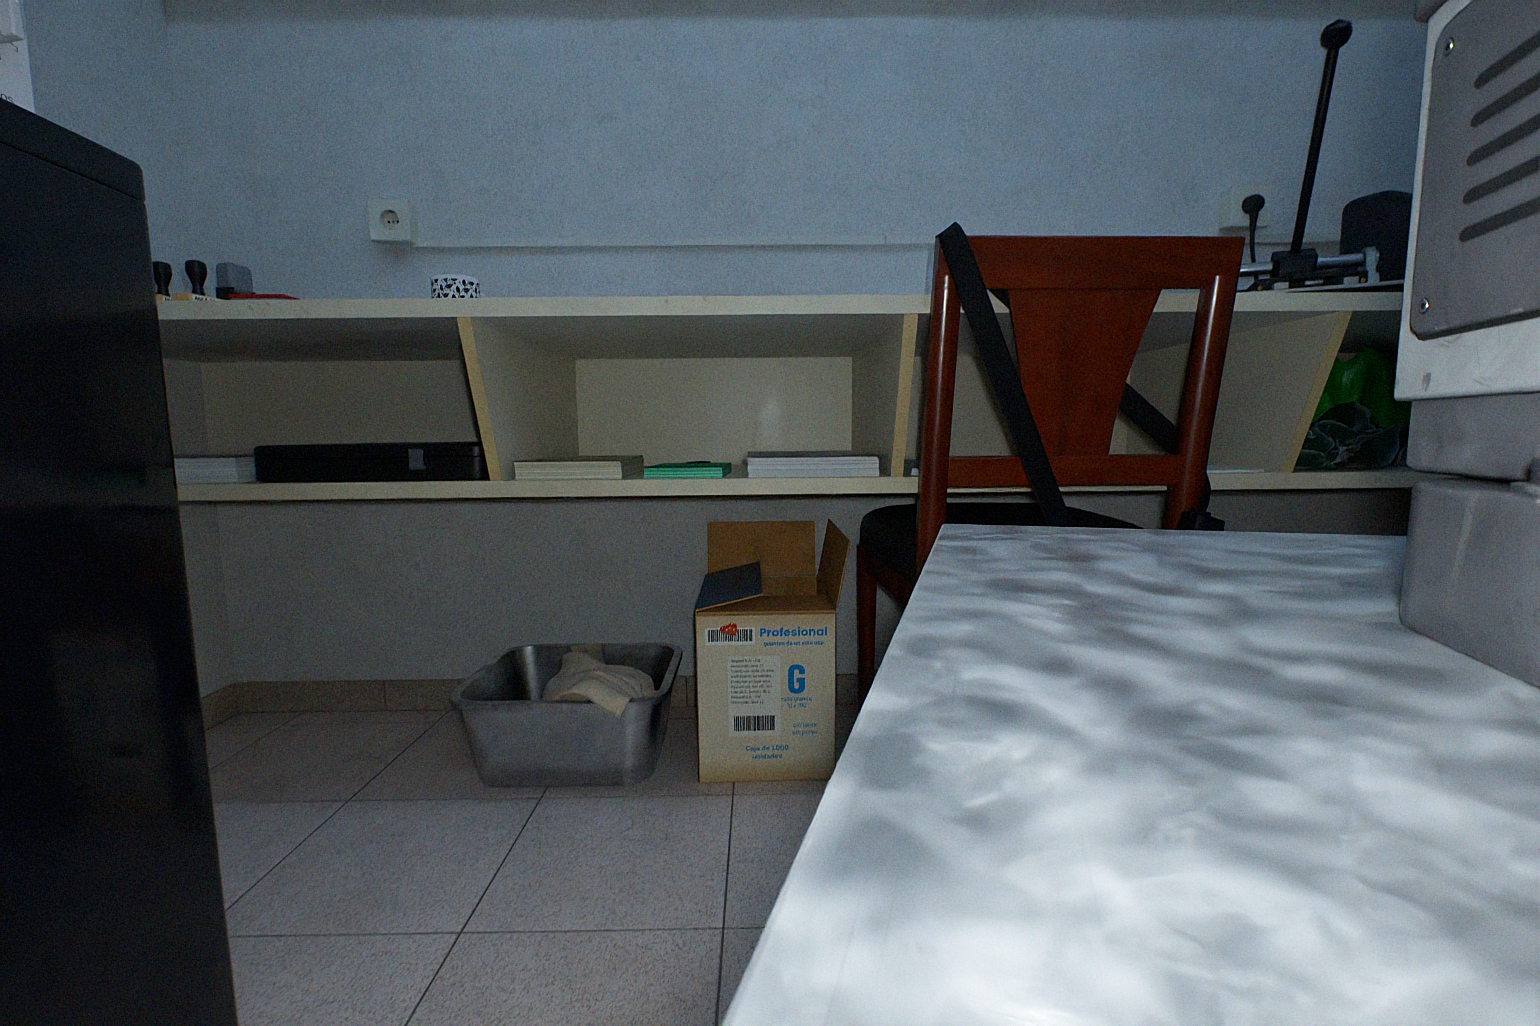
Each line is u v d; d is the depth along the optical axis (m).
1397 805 0.117
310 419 1.533
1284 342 1.090
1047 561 0.338
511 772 1.244
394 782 1.278
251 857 1.052
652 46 1.455
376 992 0.794
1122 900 0.094
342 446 1.091
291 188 1.479
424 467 1.089
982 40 1.463
